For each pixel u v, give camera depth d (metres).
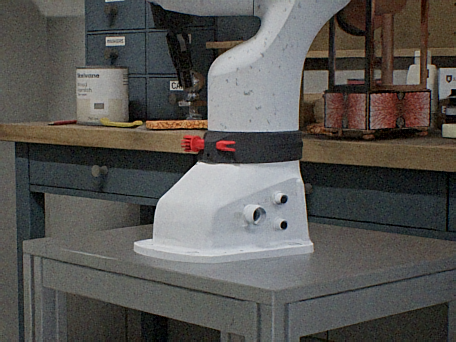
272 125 1.309
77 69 2.249
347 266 1.215
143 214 2.606
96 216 2.817
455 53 2.014
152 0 2.091
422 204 1.642
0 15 2.792
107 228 2.790
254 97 1.302
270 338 1.096
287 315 1.109
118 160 2.120
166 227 1.299
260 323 1.115
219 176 1.295
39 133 2.244
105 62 2.428
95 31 2.444
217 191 1.279
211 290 1.156
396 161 1.636
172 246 1.289
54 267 1.373
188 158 1.984
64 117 2.875
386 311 1.210
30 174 2.323
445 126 1.747
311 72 2.285
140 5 2.332
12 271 2.882
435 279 1.264
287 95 1.314
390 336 2.200
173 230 1.289
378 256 1.276
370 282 1.185
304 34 1.306
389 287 1.210
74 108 2.843
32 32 2.865
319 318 1.139
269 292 1.092
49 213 2.951
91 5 2.445
